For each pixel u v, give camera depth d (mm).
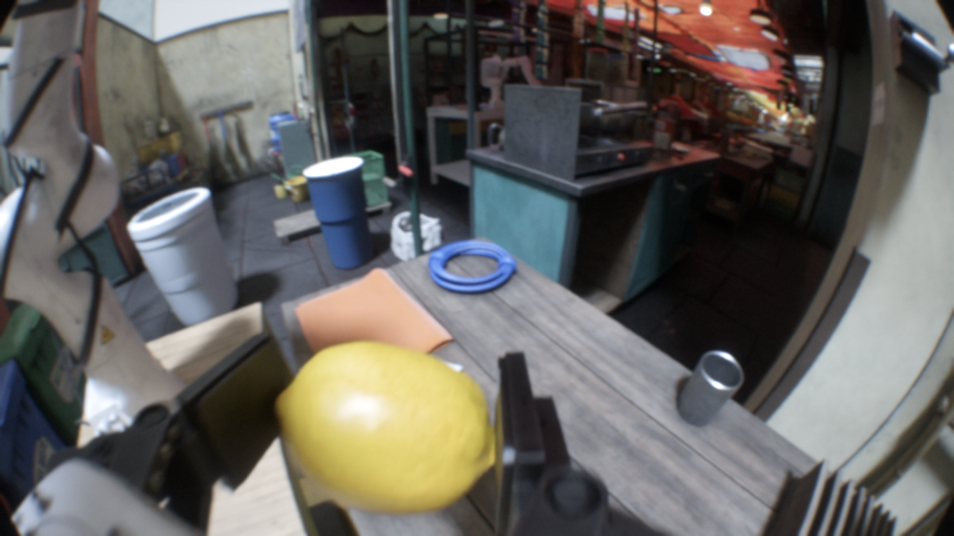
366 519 263
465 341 501
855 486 207
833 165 2148
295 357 458
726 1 2392
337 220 1937
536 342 496
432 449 69
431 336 488
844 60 1475
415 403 73
